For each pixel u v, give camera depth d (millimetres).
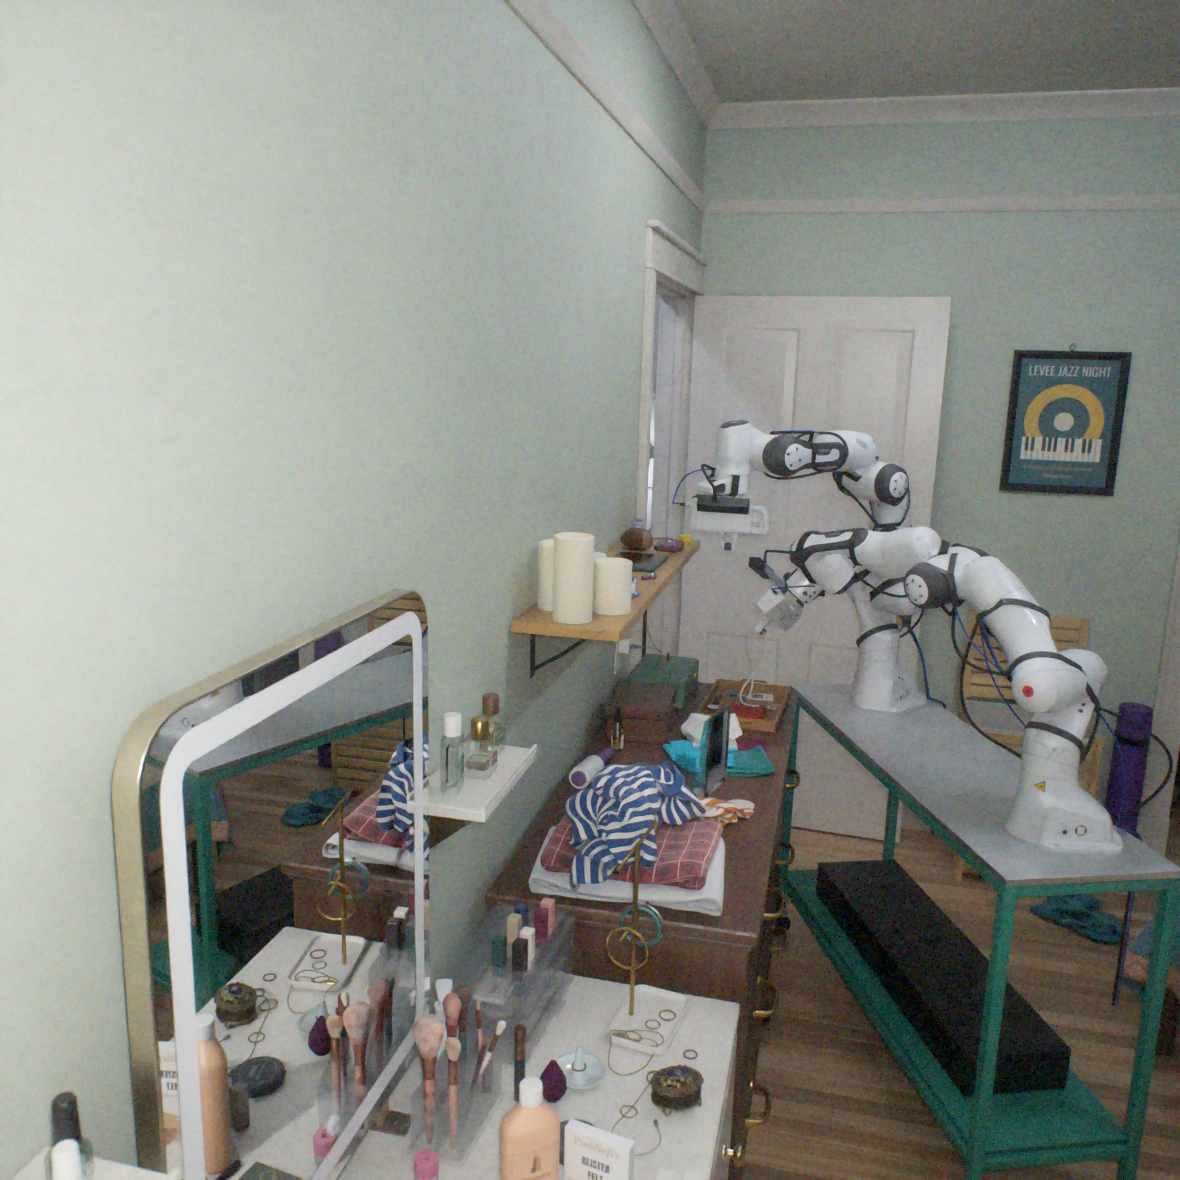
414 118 1343
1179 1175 2335
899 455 3669
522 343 1855
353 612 1164
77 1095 852
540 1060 1532
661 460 3970
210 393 958
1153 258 3503
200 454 950
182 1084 883
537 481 2011
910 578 2248
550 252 1981
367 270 1246
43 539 770
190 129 901
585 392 2327
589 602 1898
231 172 964
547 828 2051
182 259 904
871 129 3638
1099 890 1993
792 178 3733
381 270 1283
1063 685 2002
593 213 2276
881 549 2385
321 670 1071
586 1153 1228
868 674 2920
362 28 1189
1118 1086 2624
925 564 2241
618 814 1738
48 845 799
